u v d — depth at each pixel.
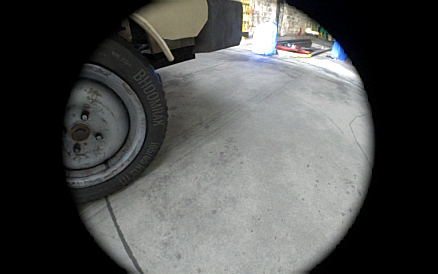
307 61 1.723
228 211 0.431
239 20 0.459
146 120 0.425
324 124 0.729
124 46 0.278
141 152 0.463
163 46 0.322
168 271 0.316
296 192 0.464
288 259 0.326
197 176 0.525
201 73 1.353
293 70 1.402
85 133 0.312
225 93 1.014
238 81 1.173
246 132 0.697
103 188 0.412
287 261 0.322
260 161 0.566
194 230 0.393
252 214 0.421
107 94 0.327
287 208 0.427
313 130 0.694
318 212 0.409
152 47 0.492
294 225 0.389
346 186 0.462
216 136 0.683
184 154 0.606
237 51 2.096
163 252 0.350
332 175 0.501
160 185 0.502
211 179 0.514
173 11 0.290
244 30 3.281
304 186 0.478
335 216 0.391
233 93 1.010
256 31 1.815
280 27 4.227
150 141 0.464
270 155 0.587
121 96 0.364
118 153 0.442
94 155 0.363
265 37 1.752
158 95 0.400
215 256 0.344
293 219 0.402
